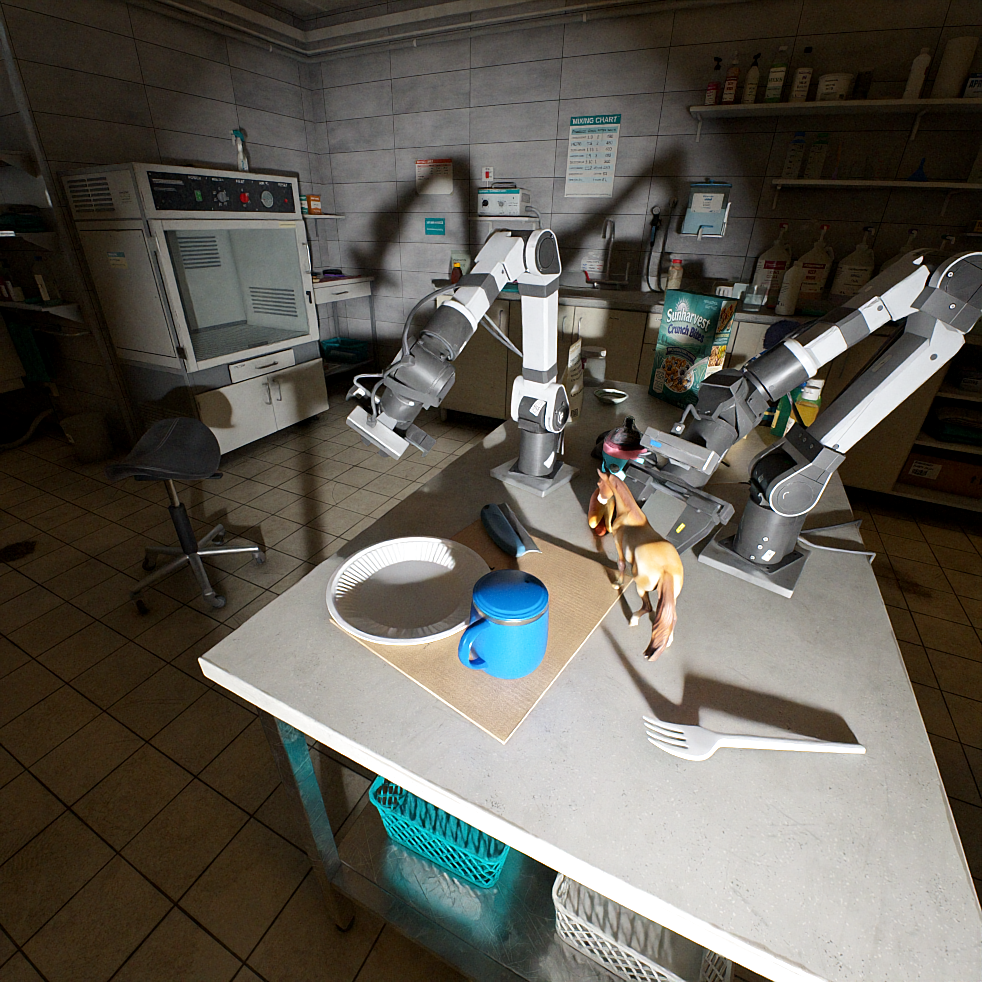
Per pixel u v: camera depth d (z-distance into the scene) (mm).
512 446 1095
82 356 2749
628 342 2650
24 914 938
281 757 649
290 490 2541
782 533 670
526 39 2725
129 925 935
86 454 2770
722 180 2616
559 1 2579
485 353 3065
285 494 2502
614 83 2638
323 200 3766
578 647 569
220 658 549
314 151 3585
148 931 928
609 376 2778
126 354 2639
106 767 1221
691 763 449
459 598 640
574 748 462
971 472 2309
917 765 445
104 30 2279
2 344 2857
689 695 516
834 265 2557
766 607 639
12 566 1934
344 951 915
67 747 1264
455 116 3077
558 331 2797
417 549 721
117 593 1810
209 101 2821
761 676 539
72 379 2917
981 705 1420
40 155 2192
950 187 2084
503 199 2963
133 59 2422
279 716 513
